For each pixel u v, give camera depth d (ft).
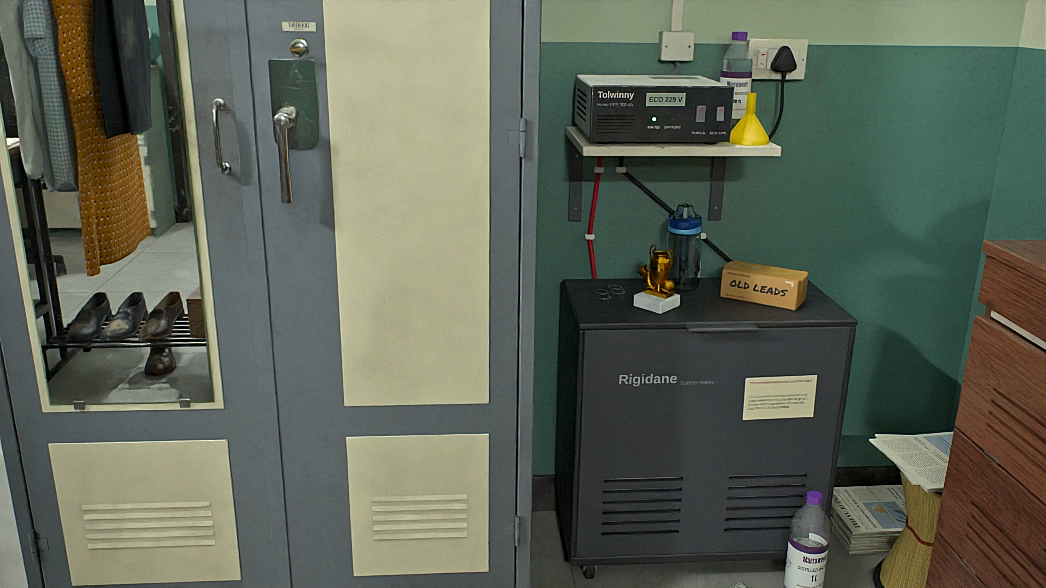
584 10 6.216
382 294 4.908
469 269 4.901
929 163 6.754
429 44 4.513
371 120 4.609
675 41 6.216
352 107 4.582
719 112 5.533
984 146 6.744
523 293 4.976
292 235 4.775
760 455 6.192
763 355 5.953
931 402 7.405
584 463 6.108
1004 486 4.864
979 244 6.992
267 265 4.816
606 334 5.820
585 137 5.873
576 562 6.354
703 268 6.883
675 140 5.581
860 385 7.305
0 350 4.862
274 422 5.096
